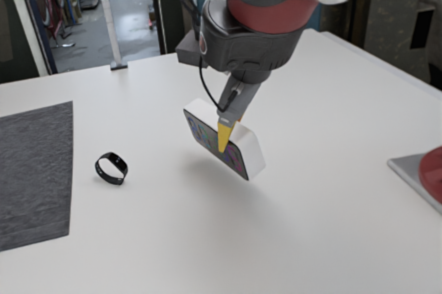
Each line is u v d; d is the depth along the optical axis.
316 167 0.638
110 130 0.865
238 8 0.340
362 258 0.471
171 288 0.476
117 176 0.704
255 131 0.766
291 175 0.630
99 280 0.504
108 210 0.625
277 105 0.846
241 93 0.425
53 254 0.558
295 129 0.750
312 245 0.500
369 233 0.503
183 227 0.565
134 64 1.233
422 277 0.437
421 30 1.373
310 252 0.491
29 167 0.772
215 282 0.474
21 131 0.923
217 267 0.493
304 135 0.726
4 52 2.659
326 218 0.537
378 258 0.468
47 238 0.583
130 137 0.823
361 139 0.687
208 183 0.645
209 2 0.369
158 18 2.804
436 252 0.463
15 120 0.984
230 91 0.428
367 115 0.753
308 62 1.028
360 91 0.843
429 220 0.506
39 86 1.192
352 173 0.611
